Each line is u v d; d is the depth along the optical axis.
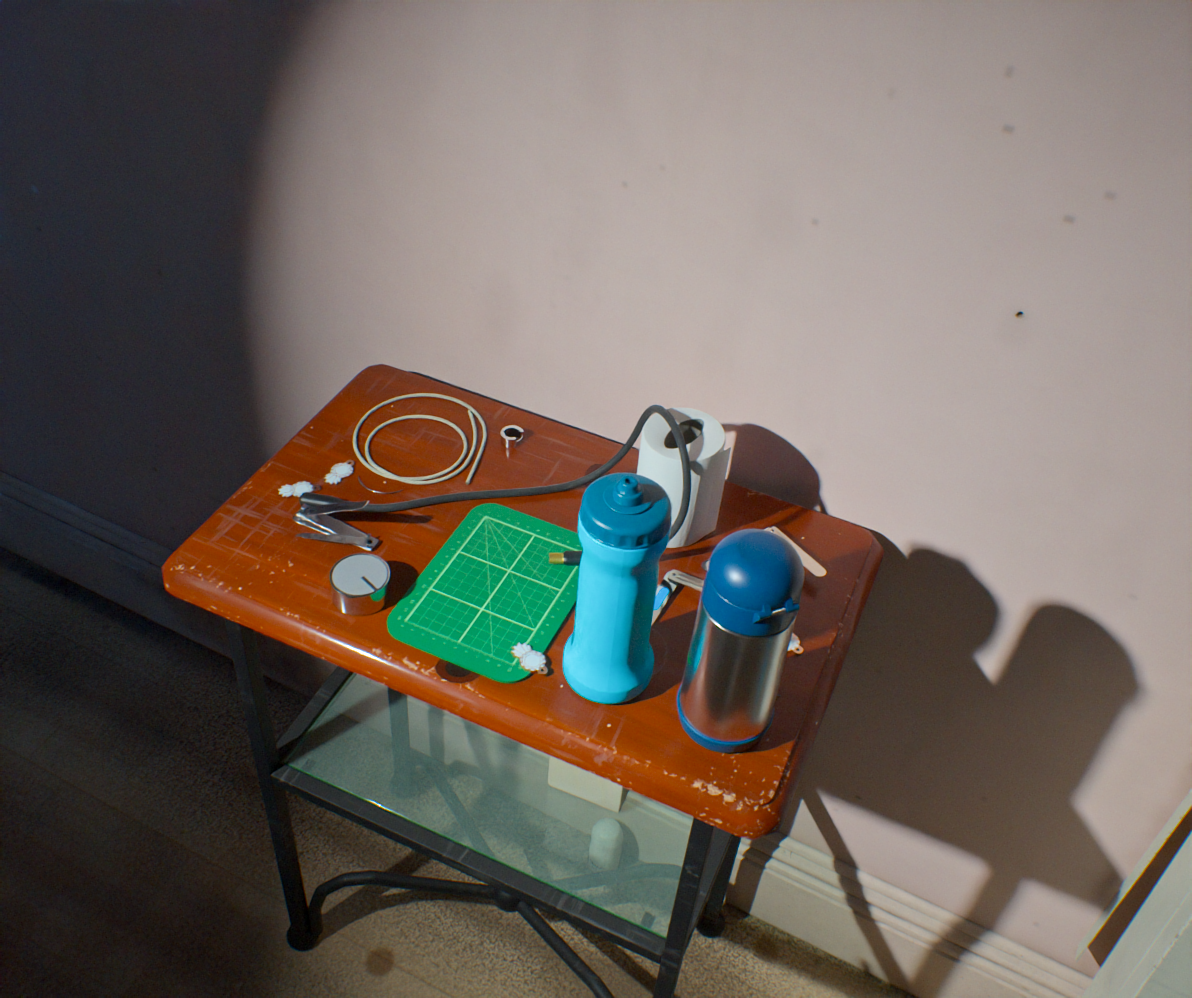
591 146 1.015
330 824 1.652
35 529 1.893
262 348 1.386
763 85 0.911
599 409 1.194
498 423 1.180
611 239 1.063
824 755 1.353
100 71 1.237
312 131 1.151
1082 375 0.931
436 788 1.706
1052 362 0.936
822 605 1.026
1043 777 1.212
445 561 1.032
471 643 0.966
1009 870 1.323
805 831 1.456
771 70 0.901
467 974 1.508
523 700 0.931
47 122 1.324
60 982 1.469
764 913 1.569
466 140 1.072
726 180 0.974
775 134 0.930
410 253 1.187
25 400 1.708
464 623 0.981
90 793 1.665
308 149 1.167
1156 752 1.124
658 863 1.473
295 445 1.137
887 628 1.190
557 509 1.094
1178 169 0.809
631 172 1.012
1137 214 0.839
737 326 1.056
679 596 1.024
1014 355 0.948
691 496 1.025
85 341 1.547
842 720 1.303
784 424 1.097
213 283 1.357
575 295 1.121
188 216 1.308
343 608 0.981
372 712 1.739
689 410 1.046
